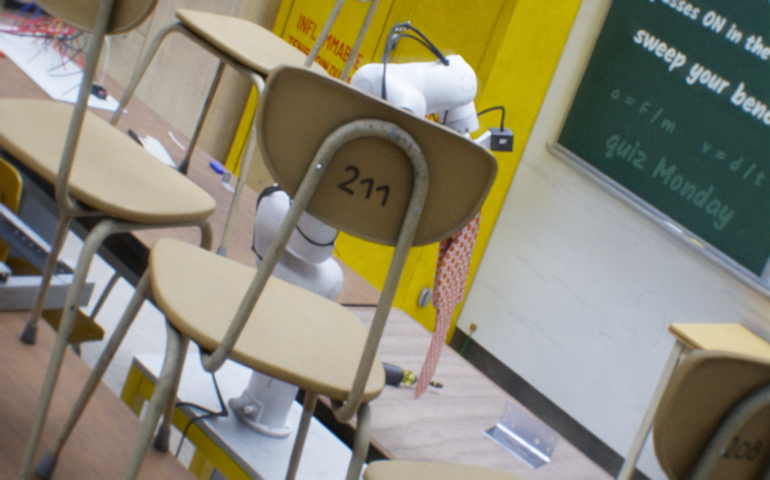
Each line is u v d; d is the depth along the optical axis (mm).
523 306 6446
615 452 6165
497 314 6518
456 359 4019
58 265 3283
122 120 4517
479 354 6557
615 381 6182
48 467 2556
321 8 6549
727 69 5951
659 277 6092
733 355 1700
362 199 2068
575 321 6300
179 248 2403
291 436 3066
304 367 2215
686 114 6041
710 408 1732
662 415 1695
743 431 1789
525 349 6430
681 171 6043
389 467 2054
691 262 6015
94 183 2491
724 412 1749
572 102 6339
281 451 2986
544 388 6369
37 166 2457
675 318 6044
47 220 5281
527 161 6467
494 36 6039
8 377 2815
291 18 6643
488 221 6480
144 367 3047
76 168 2519
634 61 6184
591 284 6265
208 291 2308
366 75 2849
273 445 2993
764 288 5814
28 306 3094
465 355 6598
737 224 5897
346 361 2313
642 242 6141
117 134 2770
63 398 2841
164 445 2835
